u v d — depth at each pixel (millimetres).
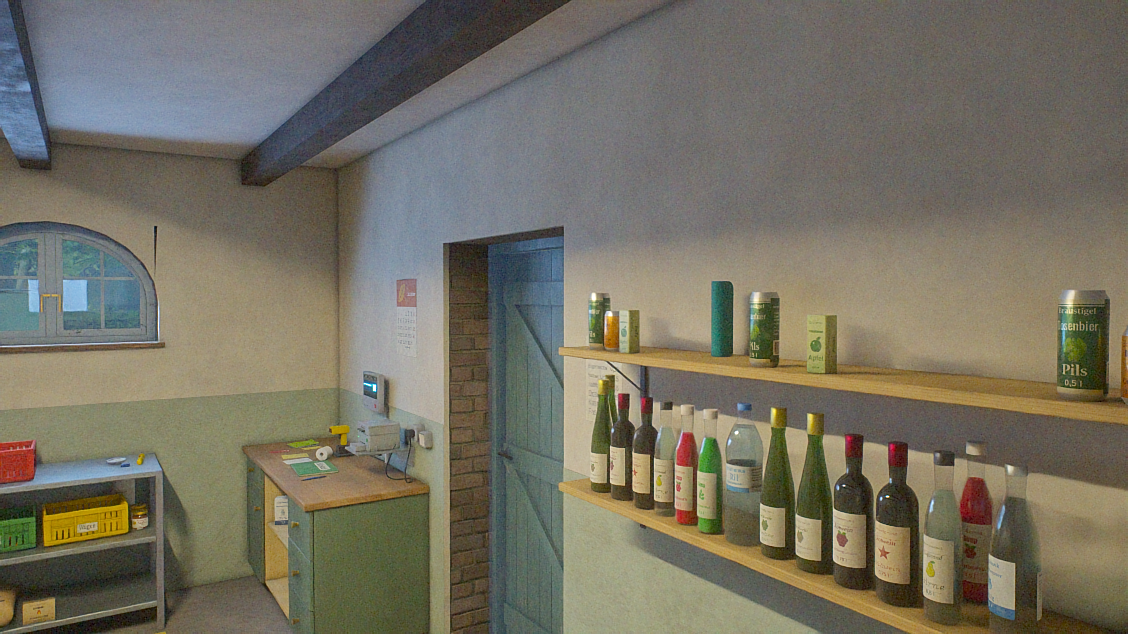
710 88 2085
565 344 2729
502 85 3097
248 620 4192
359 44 2592
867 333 1676
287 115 3611
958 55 1495
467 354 3732
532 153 2914
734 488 1719
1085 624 1303
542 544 3469
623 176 2425
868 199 1670
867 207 1672
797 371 1556
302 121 3457
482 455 3795
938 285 1535
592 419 2586
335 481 3903
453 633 3715
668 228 2242
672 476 1934
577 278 2658
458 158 3487
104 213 4390
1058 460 1350
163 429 4577
